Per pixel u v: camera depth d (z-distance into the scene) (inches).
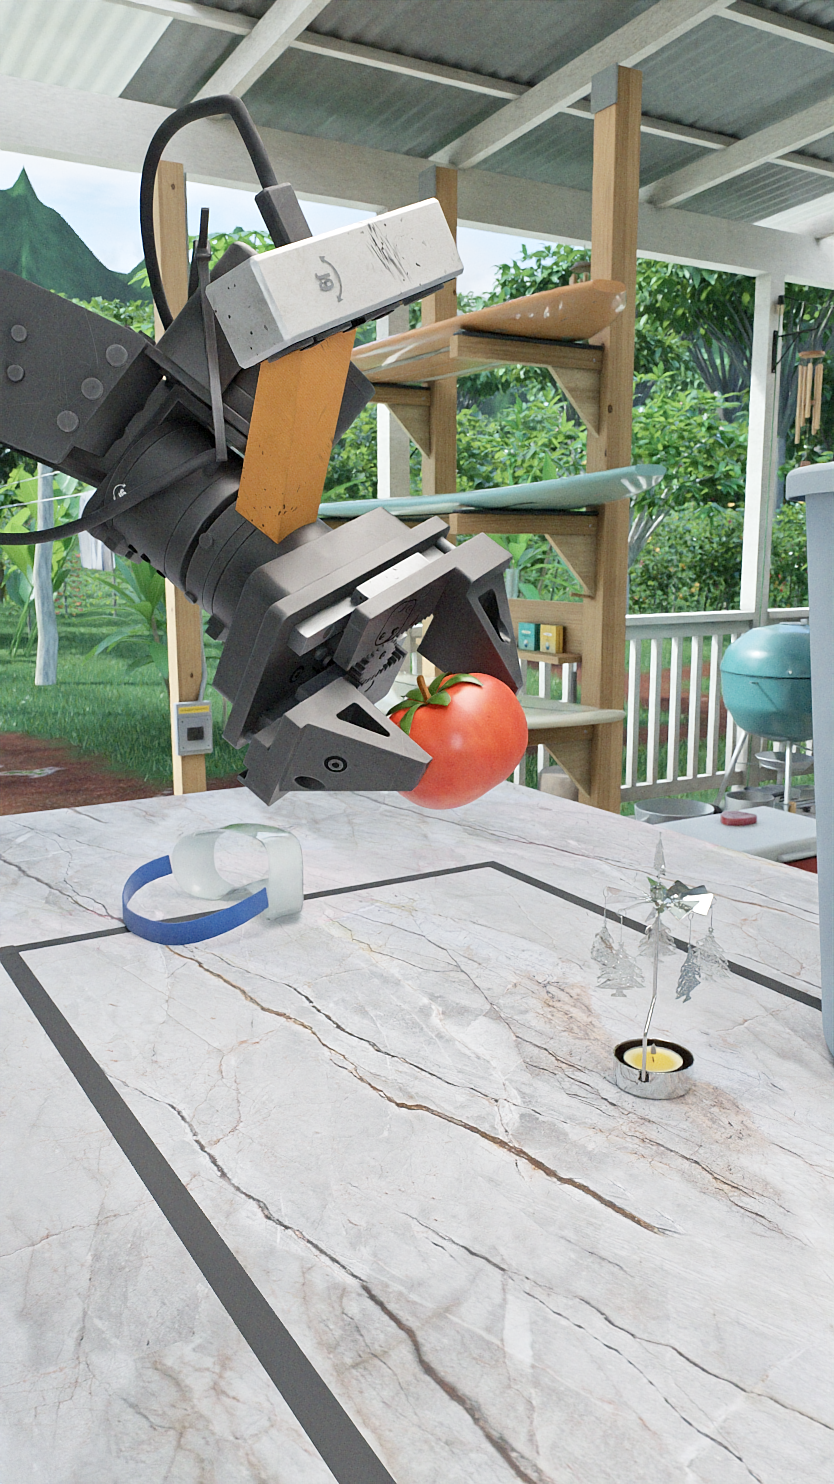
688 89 155.66
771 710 177.62
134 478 16.80
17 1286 20.83
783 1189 23.88
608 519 121.72
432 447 150.26
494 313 107.26
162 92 151.08
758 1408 17.82
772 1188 23.92
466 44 140.35
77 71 144.43
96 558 182.33
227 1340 19.39
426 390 148.98
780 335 202.87
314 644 15.47
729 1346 19.20
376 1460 16.82
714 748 213.62
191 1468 16.70
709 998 33.98
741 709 181.81
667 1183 24.12
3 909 42.58
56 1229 22.57
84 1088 28.44
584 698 127.26
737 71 150.86
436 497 116.44
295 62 143.69
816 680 27.98
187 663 153.28
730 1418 17.62
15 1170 24.71
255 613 15.57
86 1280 20.99
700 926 40.41
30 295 15.85
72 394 16.13
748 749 216.83
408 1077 28.98
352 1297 20.49
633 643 200.06
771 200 200.48
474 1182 24.18
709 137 169.14
